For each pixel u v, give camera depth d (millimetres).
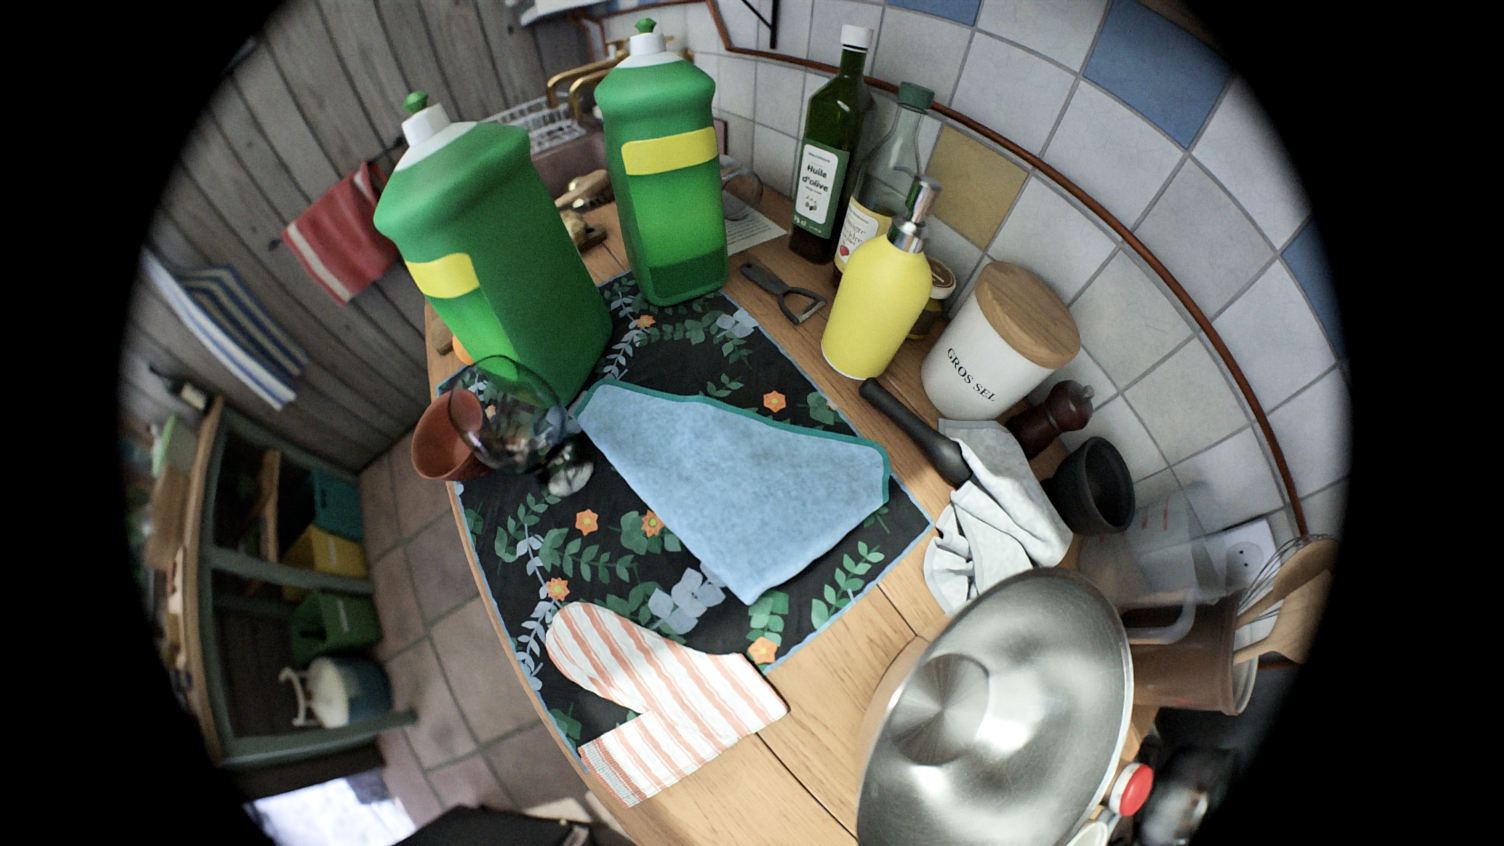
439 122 114
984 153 228
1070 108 131
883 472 296
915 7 161
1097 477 244
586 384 340
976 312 244
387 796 507
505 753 744
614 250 441
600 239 446
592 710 209
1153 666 134
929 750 189
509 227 179
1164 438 186
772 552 251
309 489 889
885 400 312
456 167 126
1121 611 219
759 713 207
